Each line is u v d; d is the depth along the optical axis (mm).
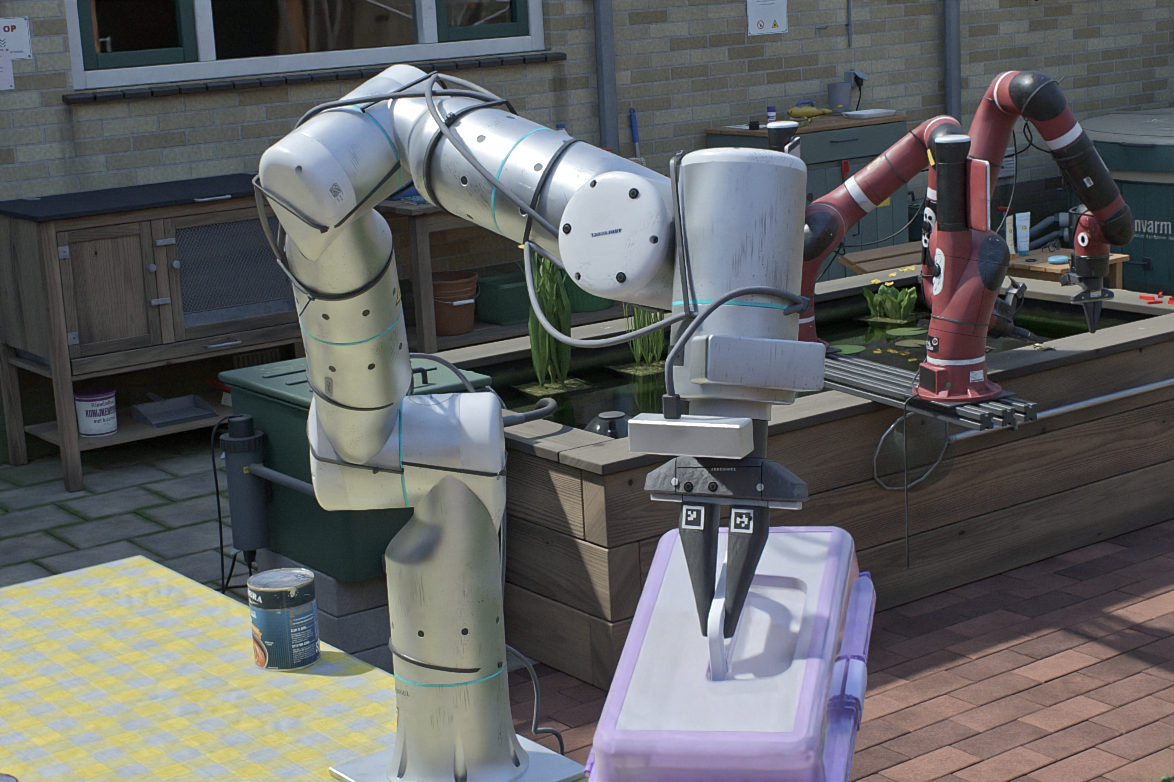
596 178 1555
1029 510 5316
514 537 4800
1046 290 6284
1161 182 8741
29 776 2273
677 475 1520
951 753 4137
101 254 6638
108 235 6634
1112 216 4732
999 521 5251
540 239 1714
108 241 6646
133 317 6736
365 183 1816
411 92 1807
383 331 1964
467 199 1752
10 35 6949
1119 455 5507
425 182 1773
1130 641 4732
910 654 4729
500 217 1734
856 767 4093
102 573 3046
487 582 2124
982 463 5180
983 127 4797
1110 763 4045
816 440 4817
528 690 4630
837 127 8676
